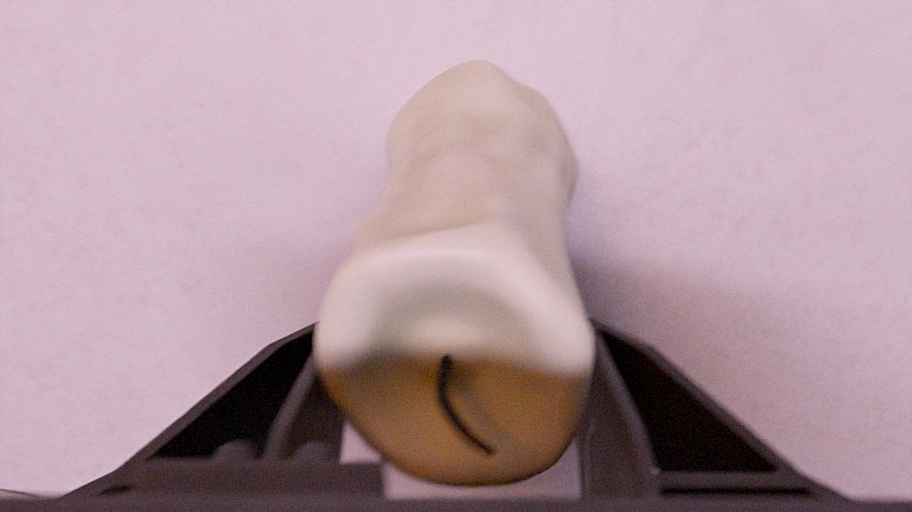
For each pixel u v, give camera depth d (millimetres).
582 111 187
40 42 187
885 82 179
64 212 211
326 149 196
